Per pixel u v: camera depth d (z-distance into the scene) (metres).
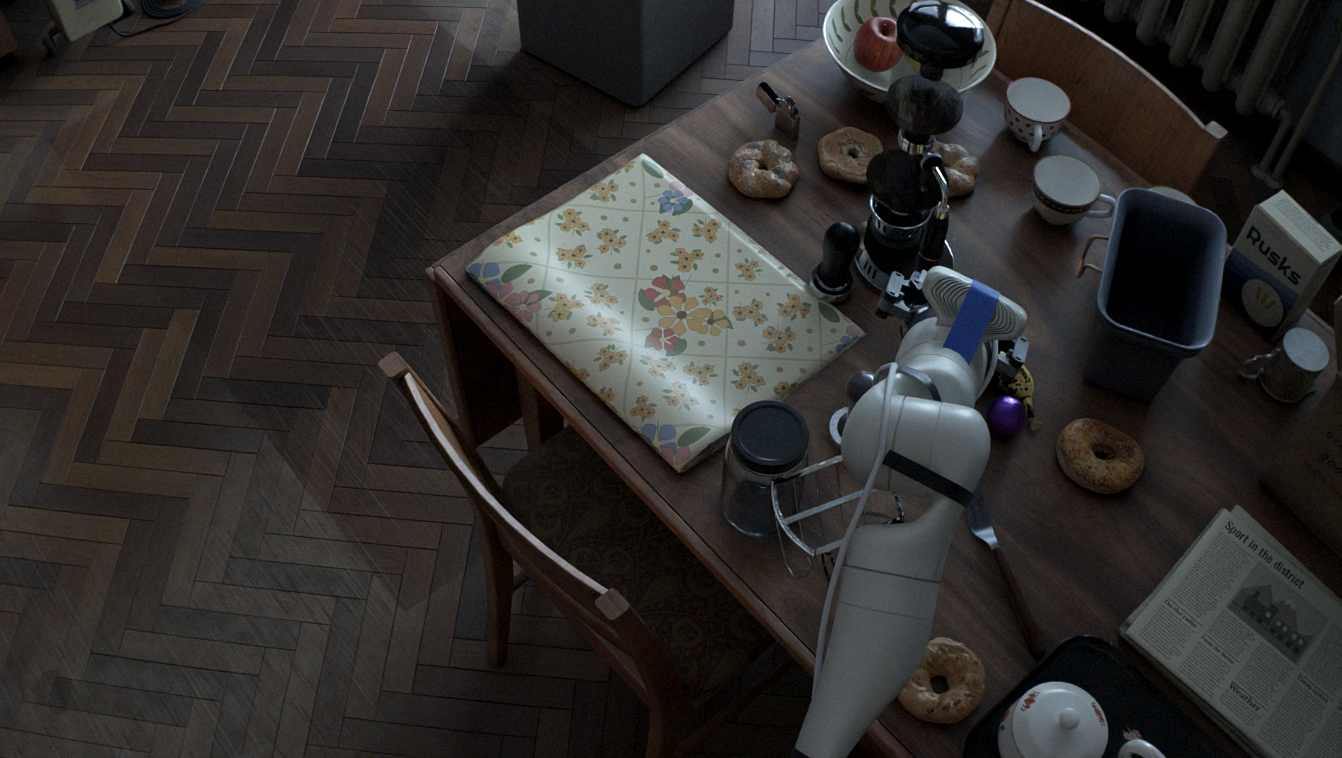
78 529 2.082
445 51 2.758
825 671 0.870
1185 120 1.508
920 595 0.853
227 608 2.011
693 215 1.496
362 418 2.220
